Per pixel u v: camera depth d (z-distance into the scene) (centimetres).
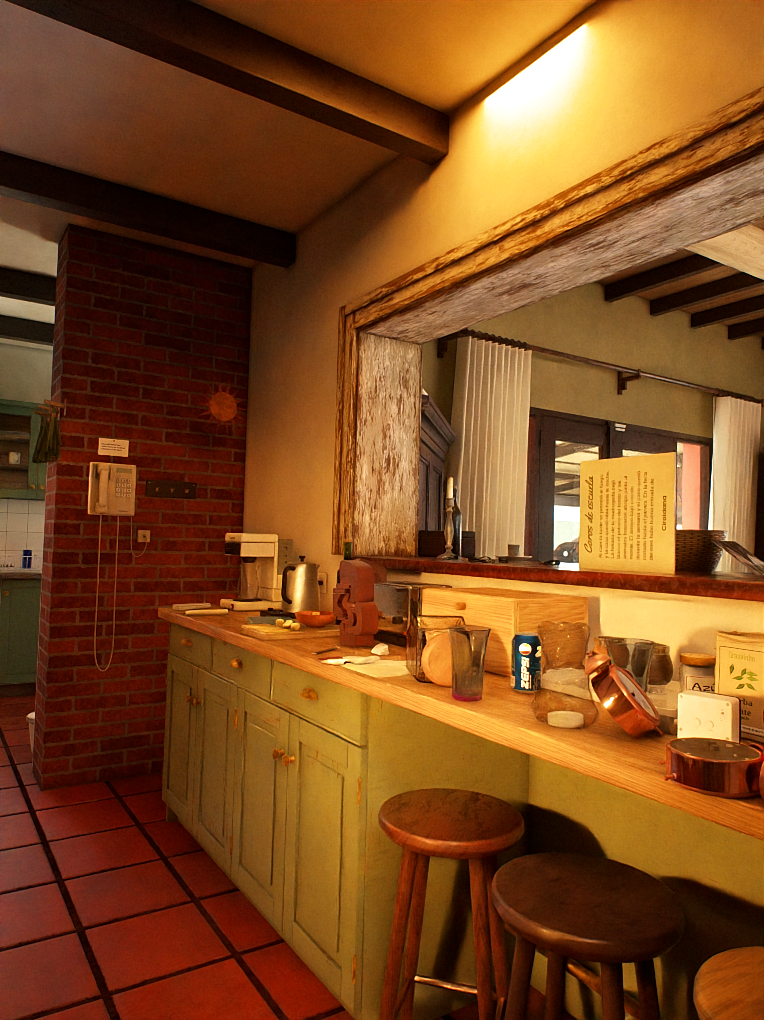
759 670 114.9
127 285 358.0
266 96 218.0
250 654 229.7
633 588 171.3
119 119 256.3
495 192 226.0
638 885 124.4
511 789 196.3
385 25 205.9
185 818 273.8
